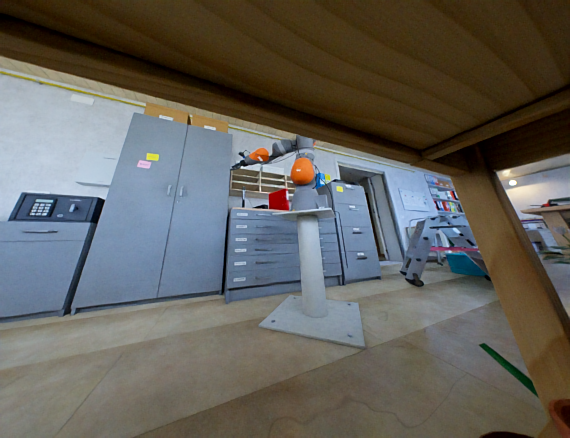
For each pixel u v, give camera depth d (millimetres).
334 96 138
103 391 423
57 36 94
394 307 911
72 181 1366
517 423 332
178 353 564
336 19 90
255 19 89
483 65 116
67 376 474
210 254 1219
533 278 218
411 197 3258
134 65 107
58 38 94
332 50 105
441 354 534
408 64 114
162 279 1068
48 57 98
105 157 1436
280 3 84
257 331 693
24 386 443
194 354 558
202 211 1288
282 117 149
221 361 522
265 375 464
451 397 389
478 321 741
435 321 748
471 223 275
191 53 105
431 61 112
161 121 1379
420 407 368
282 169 1964
